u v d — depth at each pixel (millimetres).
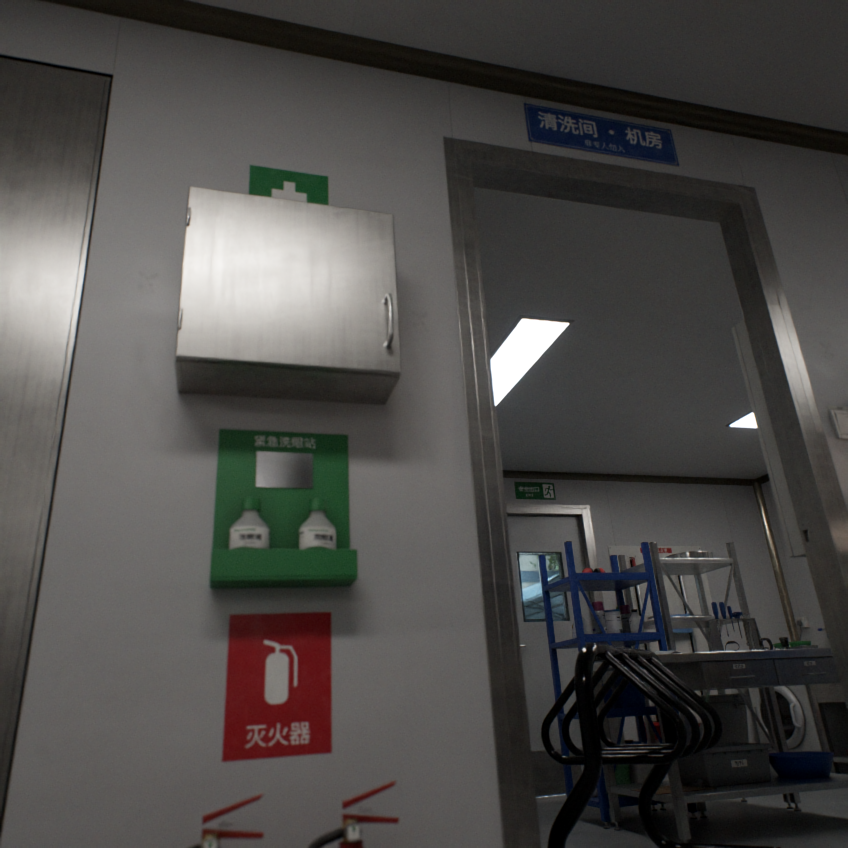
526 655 5397
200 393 1543
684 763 3611
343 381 1528
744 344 2394
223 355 1414
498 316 3512
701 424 5095
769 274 2180
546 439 5198
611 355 3986
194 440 1506
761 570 6193
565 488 5970
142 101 1797
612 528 5949
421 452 1640
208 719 1317
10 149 1652
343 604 1462
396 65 2084
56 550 1355
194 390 1527
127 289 1594
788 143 2462
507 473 5857
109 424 1471
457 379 1741
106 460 1442
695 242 3037
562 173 2103
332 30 2001
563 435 5140
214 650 1363
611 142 2217
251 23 1961
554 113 2195
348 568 1402
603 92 2254
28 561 1339
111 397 1493
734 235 2283
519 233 2904
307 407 1605
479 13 1979
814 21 2074
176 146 1774
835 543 1859
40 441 1426
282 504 1499
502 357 3909
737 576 4491
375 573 1504
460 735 1427
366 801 1337
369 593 1485
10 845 1173
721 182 2282
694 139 2336
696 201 2244
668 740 3037
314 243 1573
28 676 1267
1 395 1439
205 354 1404
